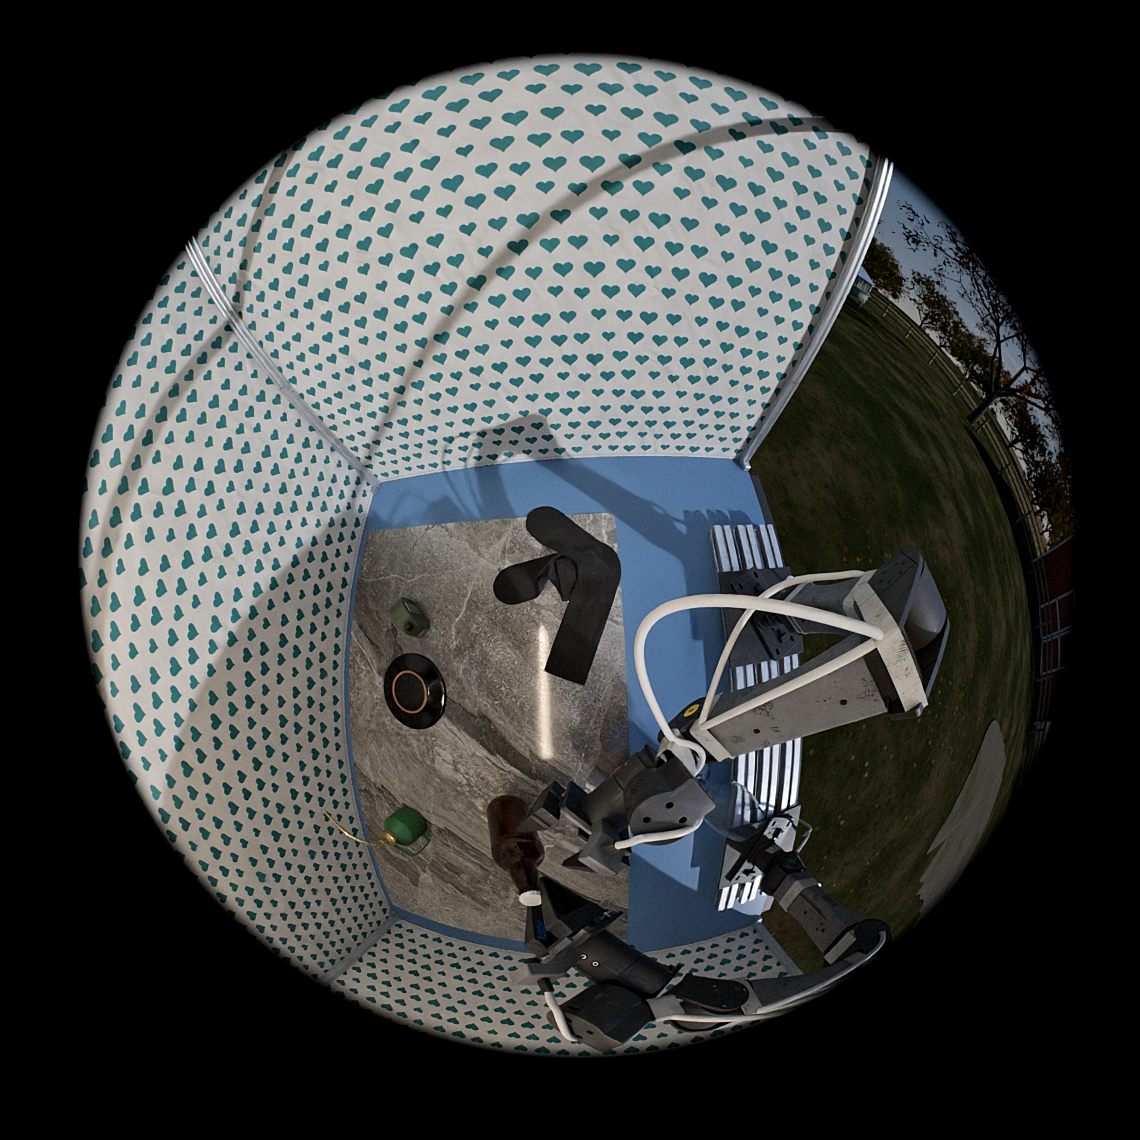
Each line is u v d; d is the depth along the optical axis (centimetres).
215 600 19.8
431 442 58.5
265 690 27.3
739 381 44.2
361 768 43.0
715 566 57.2
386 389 41.8
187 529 14.1
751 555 55.0
